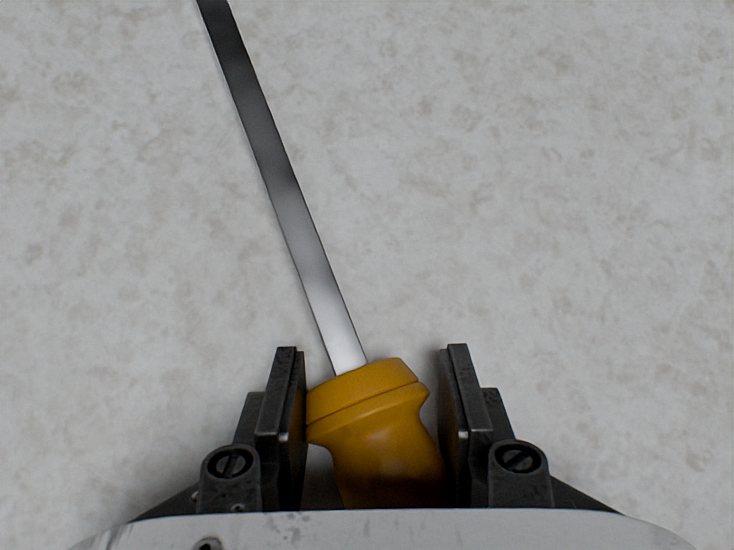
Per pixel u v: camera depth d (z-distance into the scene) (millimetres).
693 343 195
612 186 205
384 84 207
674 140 210
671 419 190
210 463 127
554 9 218
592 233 201
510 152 205
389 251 195
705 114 213
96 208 192
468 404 138
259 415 136
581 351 192
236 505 114
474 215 200
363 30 211
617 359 193
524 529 90
